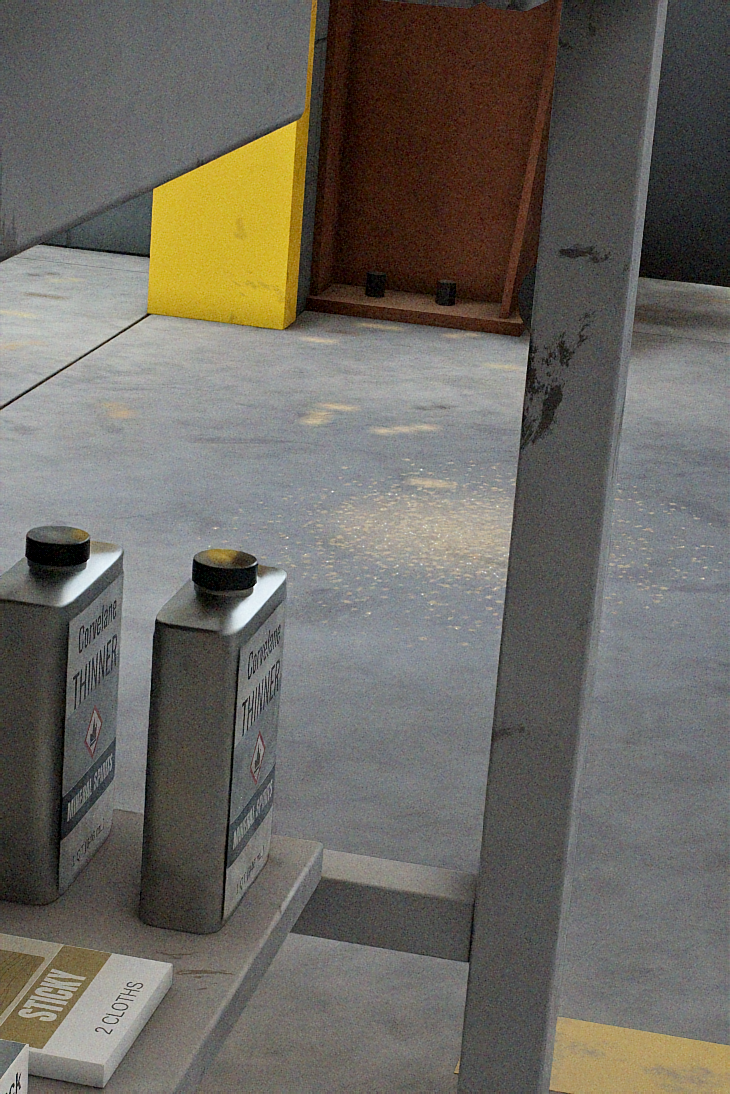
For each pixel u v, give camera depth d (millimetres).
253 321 3647
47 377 3274
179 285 3657
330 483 2891
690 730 2221
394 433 3128
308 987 1703
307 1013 1667
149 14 419
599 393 1330
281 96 514
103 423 3069
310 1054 1615
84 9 386
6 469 2846
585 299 1318
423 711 2217
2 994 1206
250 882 1368
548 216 1310
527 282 3637
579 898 1871
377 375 3416
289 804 1998
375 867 1470
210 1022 1225
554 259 1316
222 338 3560
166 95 435
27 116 368
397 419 3195
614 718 2236
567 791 1398
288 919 1367
